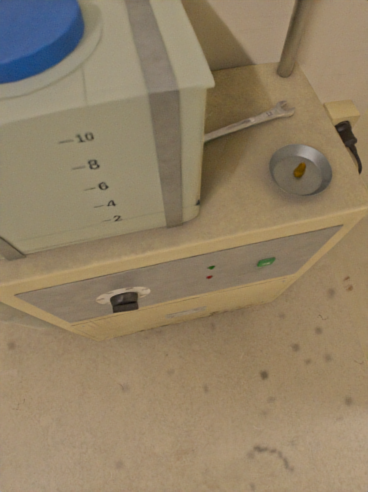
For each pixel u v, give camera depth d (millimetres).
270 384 899
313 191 415
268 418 866
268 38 491
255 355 929
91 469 824
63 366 928
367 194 414
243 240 417
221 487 802
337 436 839
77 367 927
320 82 600
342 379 896
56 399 895
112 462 831
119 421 871
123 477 816
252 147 445
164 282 506
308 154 432
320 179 422
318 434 844
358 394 878
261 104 474
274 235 425
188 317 852
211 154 442
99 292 479
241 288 670
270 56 525
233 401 885
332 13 465
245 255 470
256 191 419
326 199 412
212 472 818
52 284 412
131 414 878
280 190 418
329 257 1023
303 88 486
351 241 884
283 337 946
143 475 818
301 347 934
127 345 947
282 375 907
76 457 836
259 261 510
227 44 489
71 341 954
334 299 984
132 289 501
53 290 427
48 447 846
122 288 485
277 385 897
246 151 443
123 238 398
